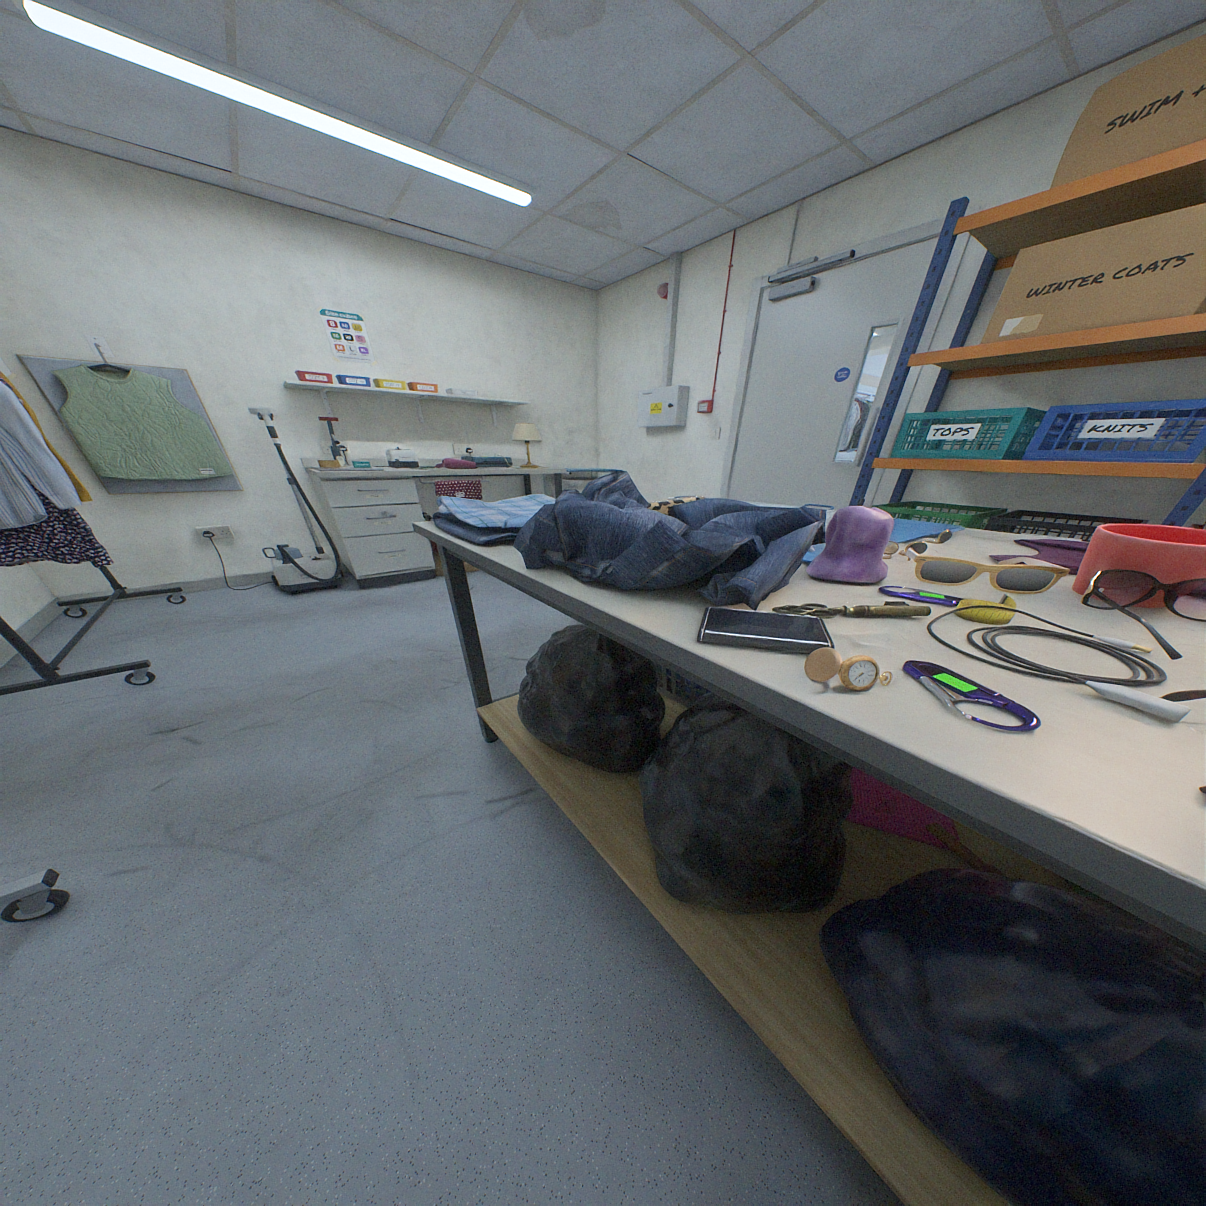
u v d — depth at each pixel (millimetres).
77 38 1174
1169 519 1183
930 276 1384
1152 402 1151
